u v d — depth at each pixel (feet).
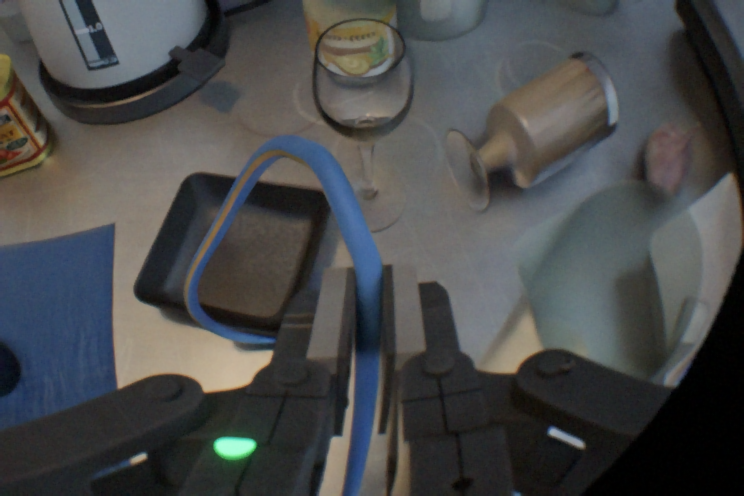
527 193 0.963
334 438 0.728
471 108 1.172
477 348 0.768
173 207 1.098
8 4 1.749
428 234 0.980
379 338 0.331
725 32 0.712
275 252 1.044
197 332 0.959
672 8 1.157
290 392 0.215
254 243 1.072
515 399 0.170
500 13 1.373
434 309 0.288
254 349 0.905
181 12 1.391
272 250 1.049
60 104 1.472
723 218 0.589
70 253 1.161
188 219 1.126
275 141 0.470
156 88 1.391
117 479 0.217
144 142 1.368
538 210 0.925
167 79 1.446
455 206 1.005
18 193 1.343
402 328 0.257
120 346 0.967
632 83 1.043
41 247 1.190
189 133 1.352
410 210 1.033
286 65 1.443
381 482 0.629
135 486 0.211
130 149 1.362
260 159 0.512
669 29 1.106
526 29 1.300
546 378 0.165
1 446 0.174
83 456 0.173
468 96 1.200
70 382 0.915
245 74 1.457
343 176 0.372
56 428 0.193
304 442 0.175
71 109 1.451
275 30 1.561
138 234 1.166
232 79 1.456
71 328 1.013
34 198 1.317
